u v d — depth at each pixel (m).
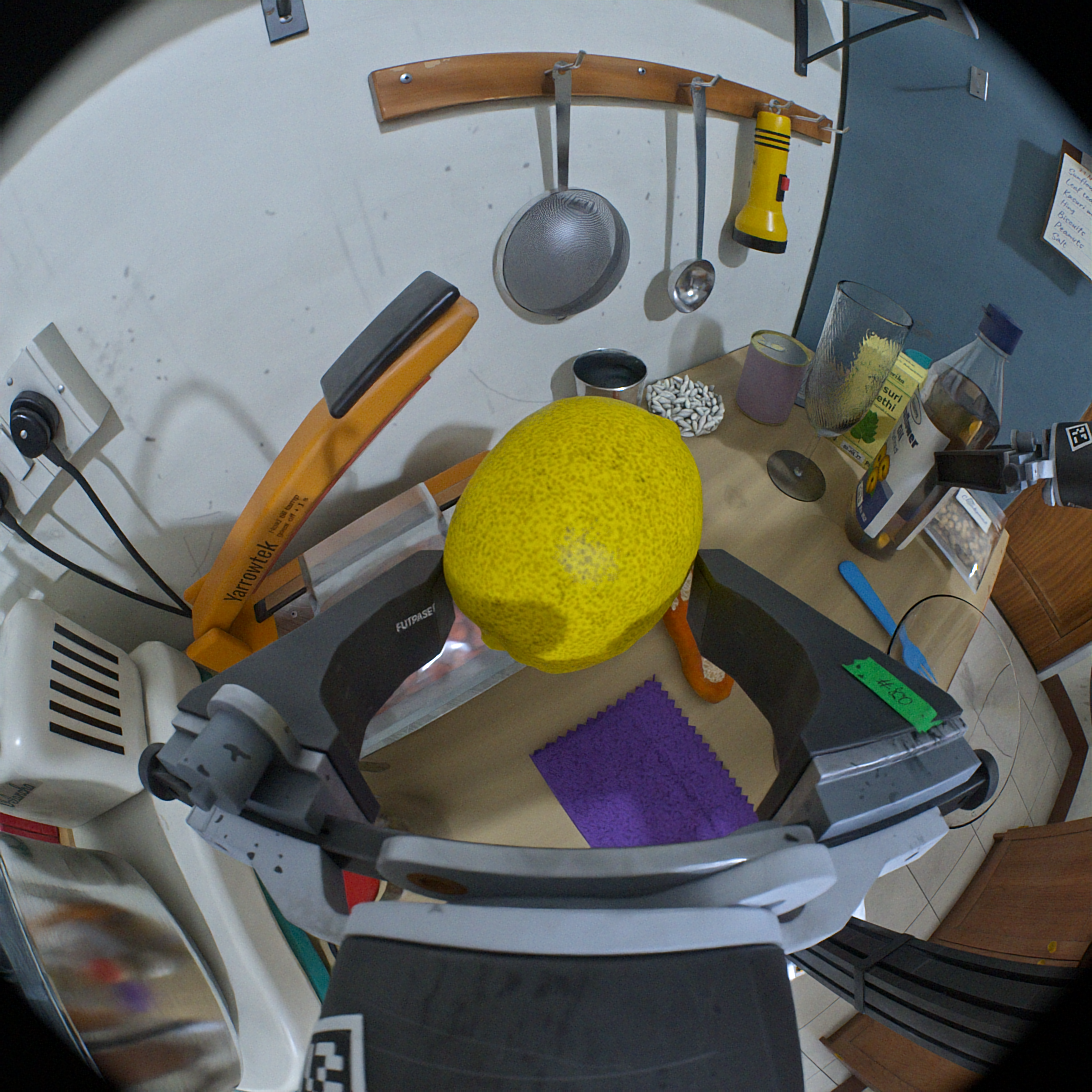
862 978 0.128
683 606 0.302
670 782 0.254
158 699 0.220
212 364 0.208
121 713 0.179
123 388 0.167
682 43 0.142
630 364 0.374
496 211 0.241
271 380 0.248
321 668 0.074
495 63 0.130
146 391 0.182
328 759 0.056
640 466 0.098
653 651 0.312
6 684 0.082
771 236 0.303
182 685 0.246
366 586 0.105
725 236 0.356
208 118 0.080
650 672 0.304
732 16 0.108
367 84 0.118
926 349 0.361
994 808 0.587
